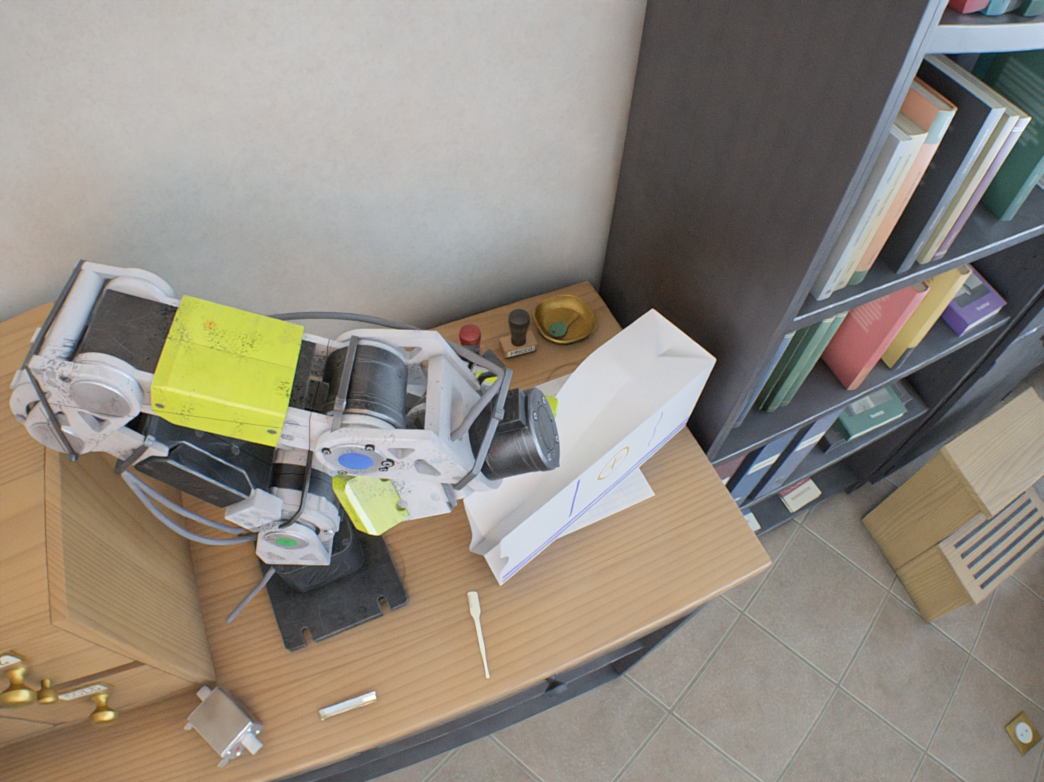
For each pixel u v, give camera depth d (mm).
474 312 811
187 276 574
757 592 1436
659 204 627
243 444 435
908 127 413
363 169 569
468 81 538
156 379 303
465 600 579
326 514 471
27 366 270
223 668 530
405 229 652
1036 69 543
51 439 331
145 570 464
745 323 558
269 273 619
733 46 435
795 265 467
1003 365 1151
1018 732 1190
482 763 1212
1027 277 896
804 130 404
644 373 579
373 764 1136
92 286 310
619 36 556
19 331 445
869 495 1583
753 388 606
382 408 351
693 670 1330
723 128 488
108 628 364
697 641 1369
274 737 498
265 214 561
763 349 545
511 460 397
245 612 562
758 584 1446
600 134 652
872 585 1437
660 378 575
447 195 638
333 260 643
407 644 554
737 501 1040
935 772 1158
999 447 1186
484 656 547
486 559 567
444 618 569
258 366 336
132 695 468
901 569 1426
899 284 583
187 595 538
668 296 676
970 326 919
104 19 355
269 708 512
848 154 375
